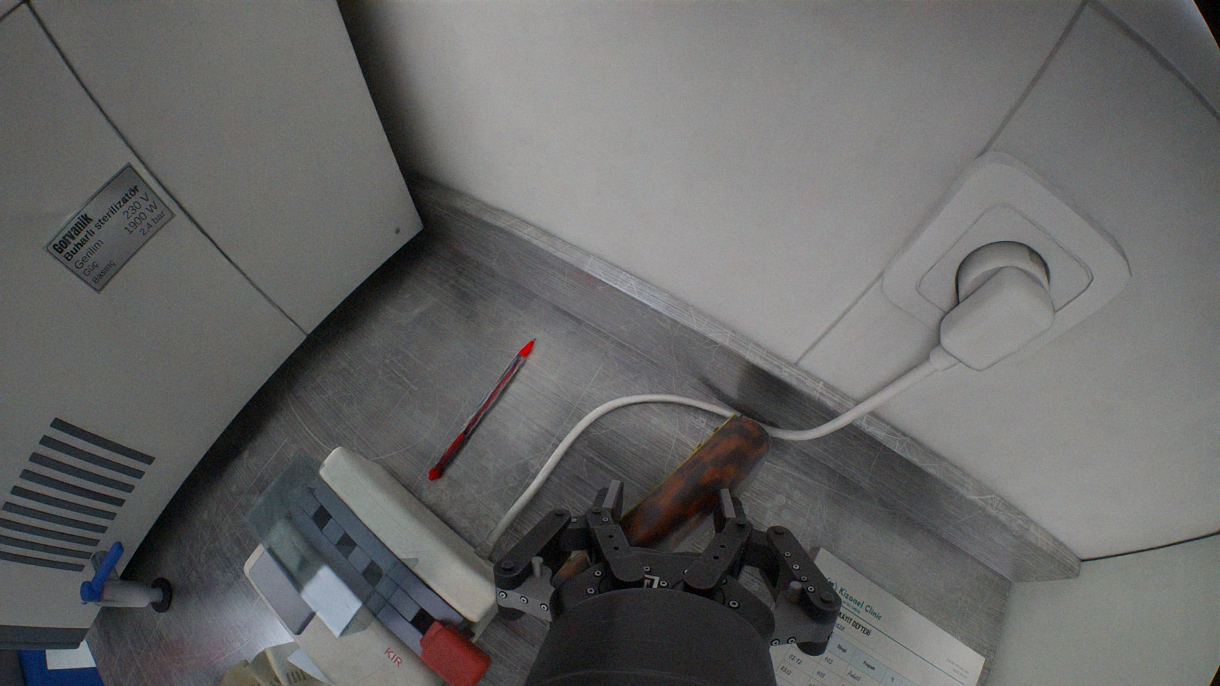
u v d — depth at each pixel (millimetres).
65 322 119
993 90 74
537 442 283
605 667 72
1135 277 68
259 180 200
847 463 251
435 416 291
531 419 291
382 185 293
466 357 316
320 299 297
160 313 176
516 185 271
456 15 173
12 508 97
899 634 195
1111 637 99
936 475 197
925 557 231
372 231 311
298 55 174
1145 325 71
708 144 163
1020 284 88
